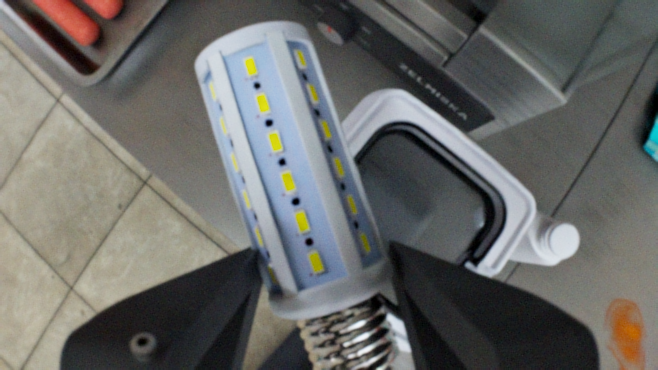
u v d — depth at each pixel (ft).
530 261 1.104
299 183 0.400
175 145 1.343
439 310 0.319
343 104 1.364
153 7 1.242
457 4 1.038
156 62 1.351
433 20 0.879
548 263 1.014
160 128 1.343
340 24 1.134
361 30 1.169
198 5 1.362
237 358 0.371
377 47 1.199
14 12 1.227
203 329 0.288
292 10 1.370
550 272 1.364
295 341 3.627
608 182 1.383
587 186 1.379
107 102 1.341
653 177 1.390
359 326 0.402
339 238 0.391
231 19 1.363
